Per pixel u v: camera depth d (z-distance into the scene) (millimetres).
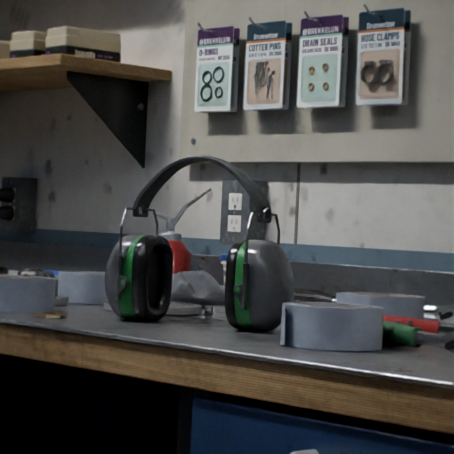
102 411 2431
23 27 2981
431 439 1205
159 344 1448
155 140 2645
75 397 2528
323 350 1425
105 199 2752
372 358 1360
